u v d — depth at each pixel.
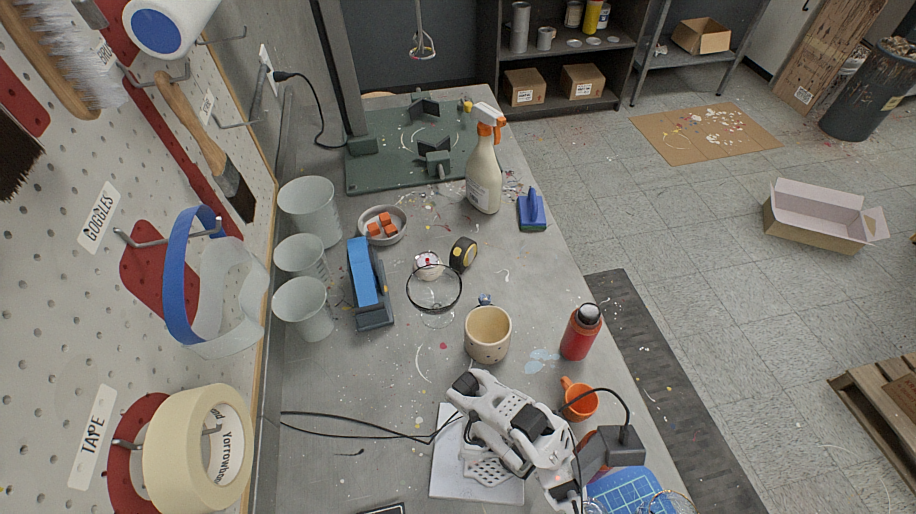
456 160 1.129
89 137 0.373
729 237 2.140
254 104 0.907
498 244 0.955
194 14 0.434
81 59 0.292
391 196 1.057
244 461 0.418
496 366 0.768
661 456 0.669
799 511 1.369
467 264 0.893
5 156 0.236
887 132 2.725
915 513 1.357
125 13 0.391
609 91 2.877
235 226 0.659
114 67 0.426
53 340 0.300
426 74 2.895
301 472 0.654
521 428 0.466
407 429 0.697
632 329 1.791
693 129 2.739
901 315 1.842
